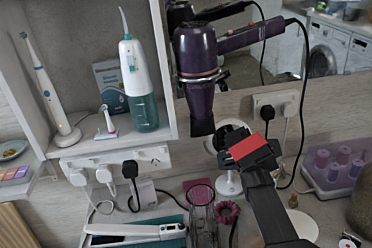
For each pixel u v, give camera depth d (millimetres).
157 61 724
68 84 728
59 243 1087
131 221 810
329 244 682
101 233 704
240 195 849
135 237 741
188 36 505
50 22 642
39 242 1070
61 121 613
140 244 737
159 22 489
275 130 908
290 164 942
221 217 758
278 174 887
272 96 795
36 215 988
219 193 866
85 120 728
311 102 865
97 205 876
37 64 545
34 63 543
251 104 834
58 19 640
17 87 548
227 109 842
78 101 758
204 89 569
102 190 935
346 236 663
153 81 753
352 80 839
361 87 857
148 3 645
